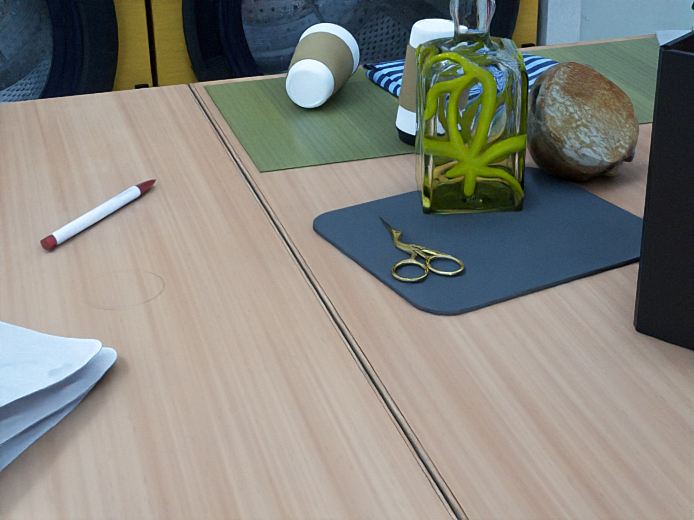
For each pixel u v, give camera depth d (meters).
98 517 0.647
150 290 0.880
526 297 0.861
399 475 0.676
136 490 0.667
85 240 0.958
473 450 0.696
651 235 0.781
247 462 0.689
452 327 0.824
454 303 0.847
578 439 0.704
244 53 2.457
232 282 0.889
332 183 1.054
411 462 0.687
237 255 0.929
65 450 0.702
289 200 1.022
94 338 0.818
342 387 0.758
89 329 0.830
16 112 1.234
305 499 0.658
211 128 1.183
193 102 1.253
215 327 0.829
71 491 0.668
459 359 0.786
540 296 0.862
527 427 0.716
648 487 0.663
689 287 0.776
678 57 0.727
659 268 0.786
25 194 1.043
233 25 2.420
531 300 0.857
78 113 1.228
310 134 1.159
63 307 0.859
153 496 0.662
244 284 0.886
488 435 0.709
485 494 0.659
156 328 0.829
